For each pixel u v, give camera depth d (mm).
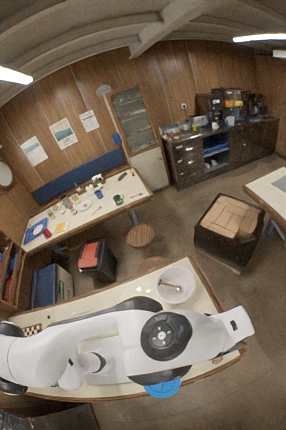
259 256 1542
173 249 1972
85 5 290
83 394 542
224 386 796
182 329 161
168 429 587
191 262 1007
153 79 1801
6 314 1022
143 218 2484
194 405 739
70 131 1997
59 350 206
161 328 173
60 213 1877
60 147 2099
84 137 2135
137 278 1039
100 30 600
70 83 1528
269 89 1851
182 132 2217
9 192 1787
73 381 371
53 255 2413
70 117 1863
